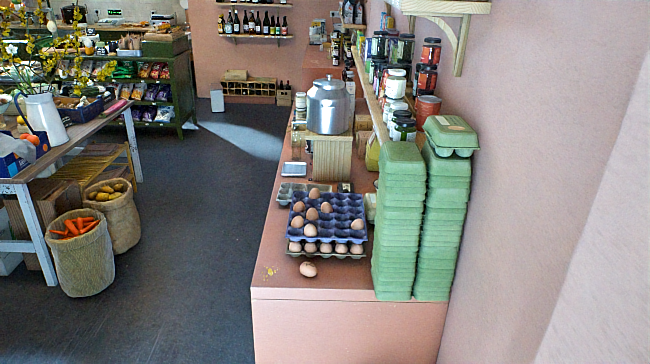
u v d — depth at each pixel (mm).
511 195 901
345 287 1278
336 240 1377
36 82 4523
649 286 197
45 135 2554
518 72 883
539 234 782
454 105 1305
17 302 2497
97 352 2201
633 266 208
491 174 1010
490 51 1034
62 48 4495
